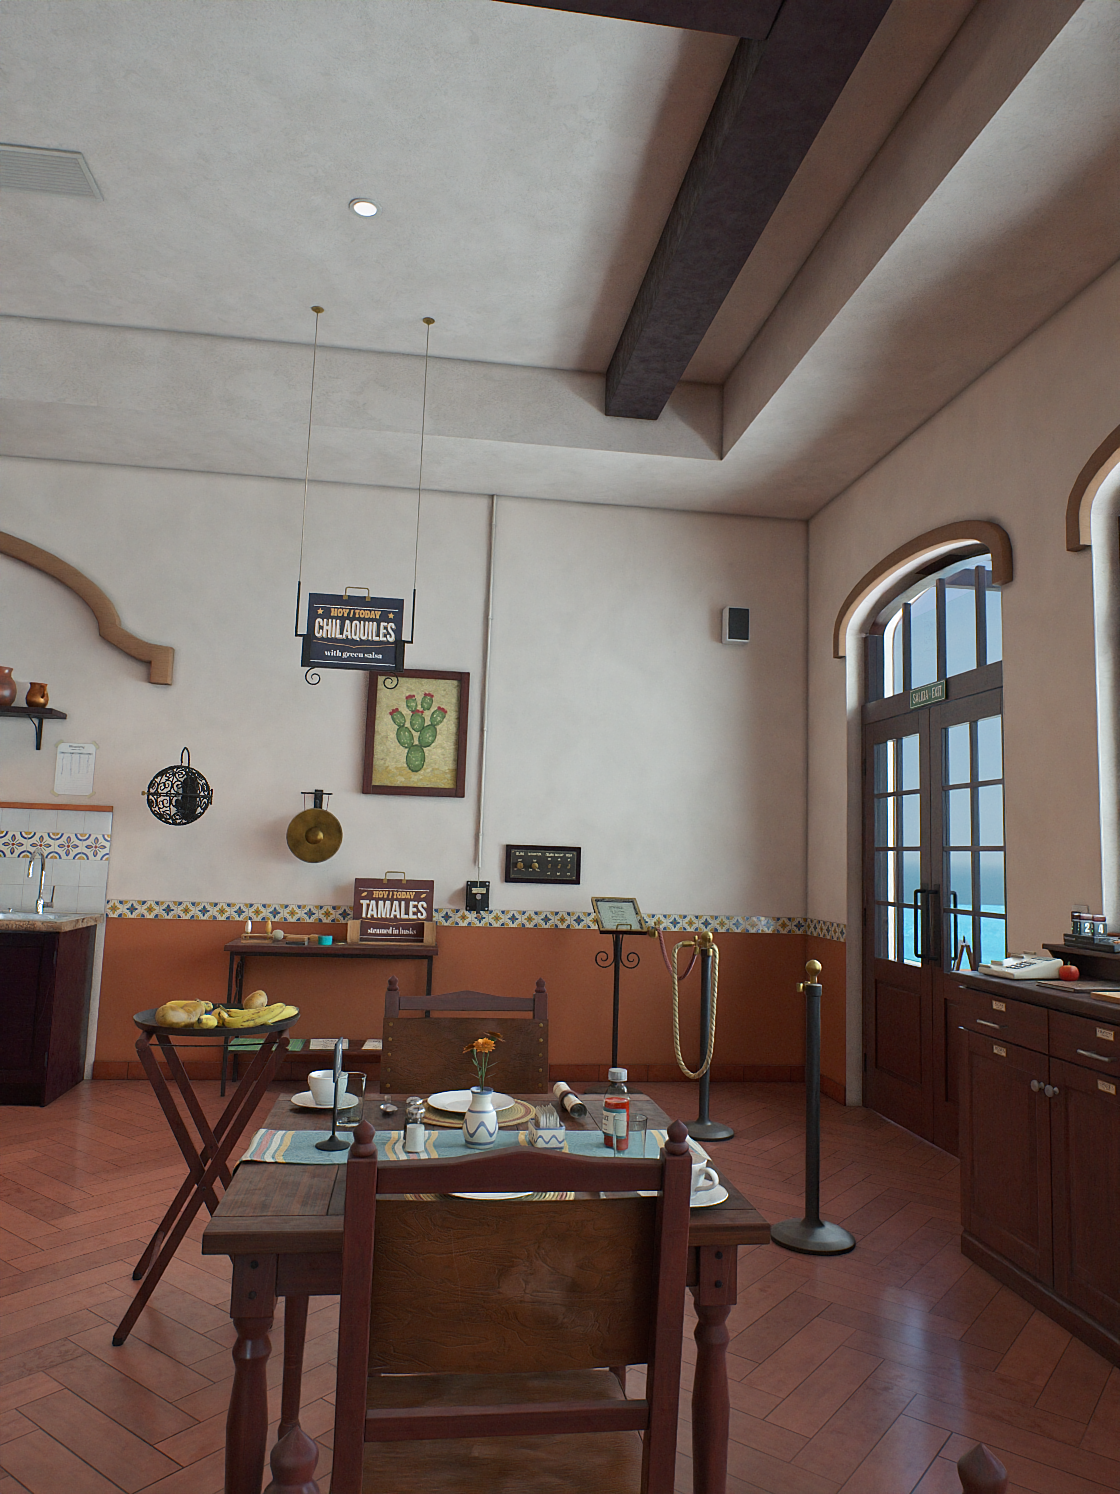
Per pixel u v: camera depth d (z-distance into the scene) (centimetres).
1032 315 410.5
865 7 289.1
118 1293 299.9
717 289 435.5
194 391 534.4
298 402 541.5
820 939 612.5
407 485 626.5
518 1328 132.4
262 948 547.6
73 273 484.2
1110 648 375.4
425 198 420.1
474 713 621.5
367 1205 127.3
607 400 557.1
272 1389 249.8
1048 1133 308.1
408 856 606.2
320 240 451.6
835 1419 244.7
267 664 607.4
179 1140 280.2
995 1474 59.1
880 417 509.1
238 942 559.8
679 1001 619.0
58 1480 211.1
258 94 364.6
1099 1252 283.1
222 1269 319.6
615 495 631.8
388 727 611.0
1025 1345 286.1
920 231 358.7
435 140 385.5
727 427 563.6
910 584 555.7
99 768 587.3
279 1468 58.3
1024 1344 286.6
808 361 454.8
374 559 623.6
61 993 521.9
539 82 354.6
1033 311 407.5
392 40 338.2
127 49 345.5
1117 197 336.7
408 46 340.5
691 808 633.8
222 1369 258.5
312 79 356.6
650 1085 600.5
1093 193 335.2
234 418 536.2
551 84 355.4
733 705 645.2
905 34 328.5
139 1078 570.3
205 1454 222.1
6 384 521.2
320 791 602.5
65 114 377.6
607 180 405.1
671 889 626.2
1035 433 418.3
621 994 614.6
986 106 306.6
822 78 316.0
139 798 588.5
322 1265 160.6
